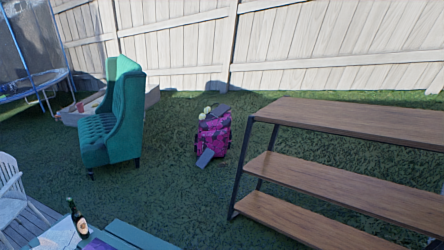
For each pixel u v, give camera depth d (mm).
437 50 2264
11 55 4136
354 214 1651
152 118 3769
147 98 4027
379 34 2462
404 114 990
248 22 3084
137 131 2443
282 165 1474
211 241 1798
